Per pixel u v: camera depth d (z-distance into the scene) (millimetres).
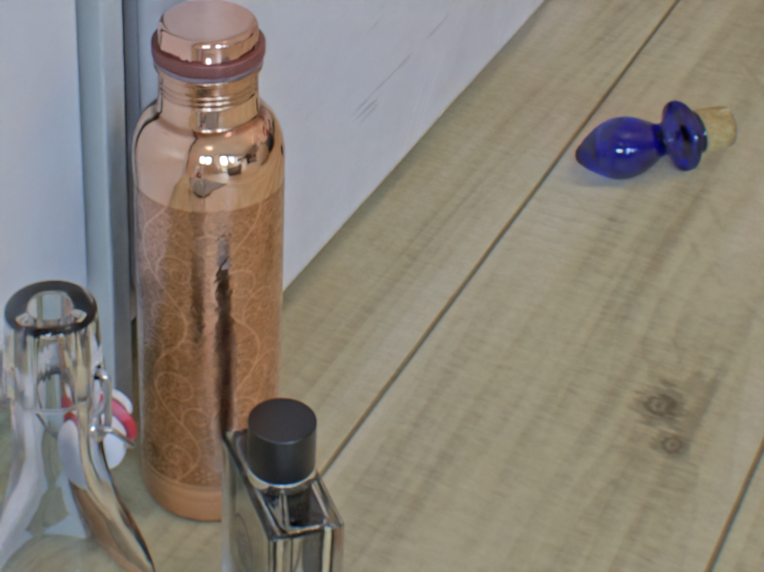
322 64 936
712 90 1260
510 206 1126
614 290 1049
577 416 949
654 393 966
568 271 1065
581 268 1068
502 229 1103
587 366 986
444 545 864
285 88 901
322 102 949
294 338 1005
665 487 902
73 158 820
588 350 999
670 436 936
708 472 912
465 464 915
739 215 1120
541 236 1097
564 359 991
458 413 950
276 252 820
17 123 769
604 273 1064
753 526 878
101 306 879
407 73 1056
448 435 934
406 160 1173
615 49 1312
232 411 842
